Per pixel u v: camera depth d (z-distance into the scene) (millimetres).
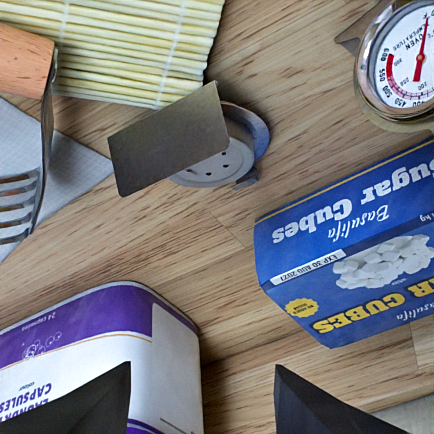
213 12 366
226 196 475
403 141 443
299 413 196
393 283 458
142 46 379
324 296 467
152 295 538
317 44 393
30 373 525
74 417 175
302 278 453
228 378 598
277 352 585
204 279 536
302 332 582
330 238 443
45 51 353
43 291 543
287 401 208
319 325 490
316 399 195
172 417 496
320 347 566
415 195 424
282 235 467
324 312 479
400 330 536
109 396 198
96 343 505
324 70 405
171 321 544
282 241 464
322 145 445
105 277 533
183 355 538
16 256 514
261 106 422
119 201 477
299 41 391
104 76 394
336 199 456
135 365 492
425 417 513
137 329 510
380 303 473
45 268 524
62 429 167
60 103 419
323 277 453
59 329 533
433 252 438
